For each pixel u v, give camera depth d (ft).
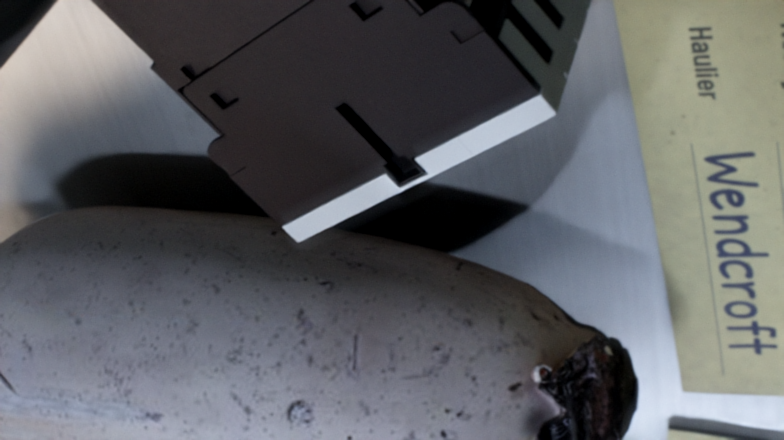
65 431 0.861
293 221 0.753
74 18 0.905
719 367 0.922
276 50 0.665
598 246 0.887
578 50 0.778
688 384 0.946
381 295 0.822
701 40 0.736
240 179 0.743
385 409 0.799
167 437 0.836
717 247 0.843
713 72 0.748
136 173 1.000
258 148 0.720
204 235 0.885
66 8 0.900
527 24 0.639
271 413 0.814
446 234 0.930
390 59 0.643
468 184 0.889
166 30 0.681
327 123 0.689
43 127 0.999
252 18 0.655
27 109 0.990
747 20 0.715
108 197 1.032
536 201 0.878
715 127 0.776
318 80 0.670
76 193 1.042
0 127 1.016
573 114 0.814
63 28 0.915
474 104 0.645
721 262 0.851
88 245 0.899
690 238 0.846
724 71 0.745
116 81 0.935
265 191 0.743
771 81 0.738
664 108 0.780
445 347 0.800
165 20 0.676
